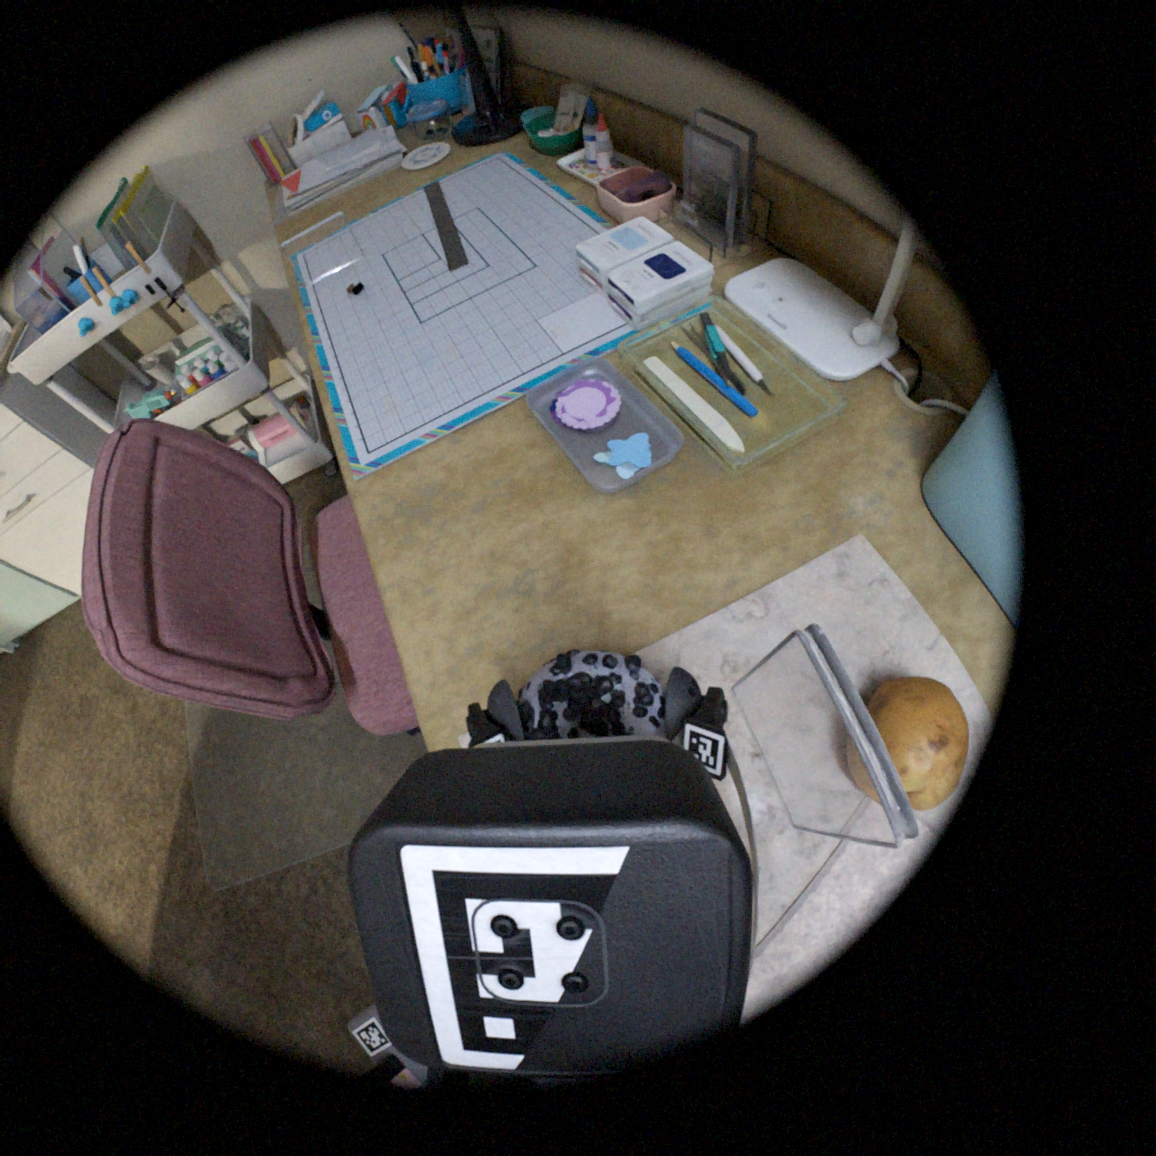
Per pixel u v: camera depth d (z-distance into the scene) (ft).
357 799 3.566
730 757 0.605
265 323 4.472
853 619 1.111
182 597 1.763
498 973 0.185
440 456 1.728
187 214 3.694
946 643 1.014
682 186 2.085
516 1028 0.184
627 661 0.805
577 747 0.245
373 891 0.196
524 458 1.620
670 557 1.329
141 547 1.717
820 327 1.480
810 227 1.560
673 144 1.982
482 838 0.185
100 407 4.444
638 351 1.694
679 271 1.604
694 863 0.167
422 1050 0.194
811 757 1.012
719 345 1.496
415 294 2.195
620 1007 0.173
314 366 2.197
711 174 1.881
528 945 0.182
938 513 1.128
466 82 3.049
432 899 0.191
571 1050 0.178
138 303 3.038
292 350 5.147
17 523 4.073
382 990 0.197
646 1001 0.171
